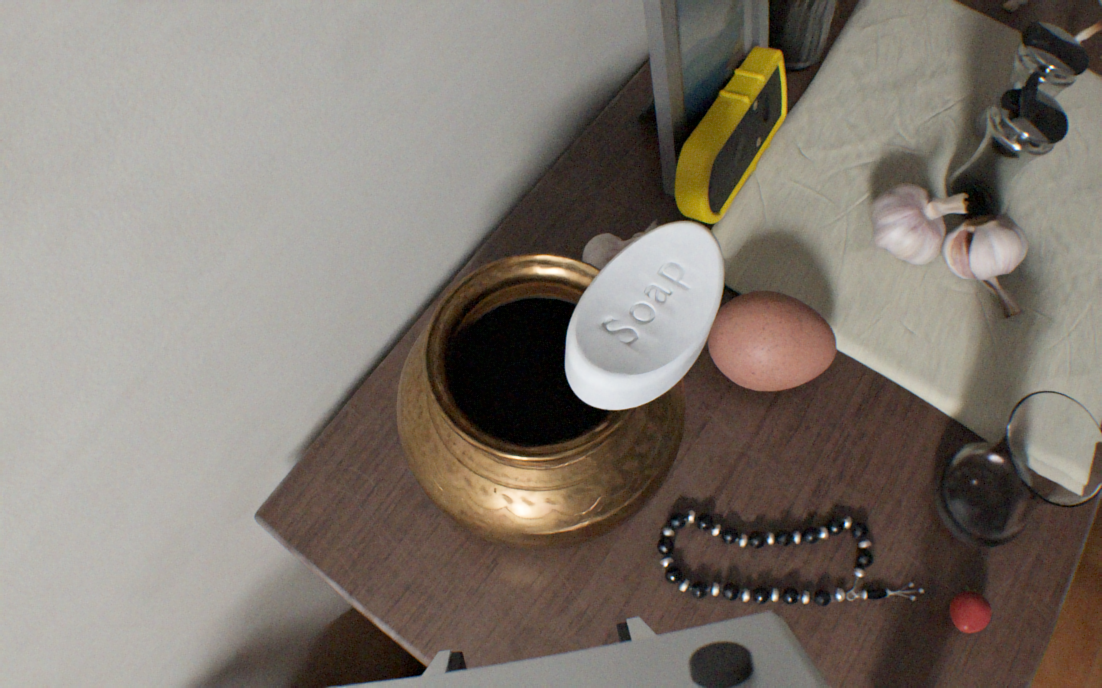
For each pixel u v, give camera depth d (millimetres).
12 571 316
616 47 577
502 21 426
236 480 451
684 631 75
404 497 439
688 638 74
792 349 404
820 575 398
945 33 579
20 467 293
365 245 437
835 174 516
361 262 443
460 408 329
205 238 324
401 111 395
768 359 406
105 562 377
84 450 324
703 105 495
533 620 402
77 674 402
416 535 429
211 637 529
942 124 532
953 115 536
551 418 445
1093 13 592
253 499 480
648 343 298
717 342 423
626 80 631
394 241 462
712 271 311
